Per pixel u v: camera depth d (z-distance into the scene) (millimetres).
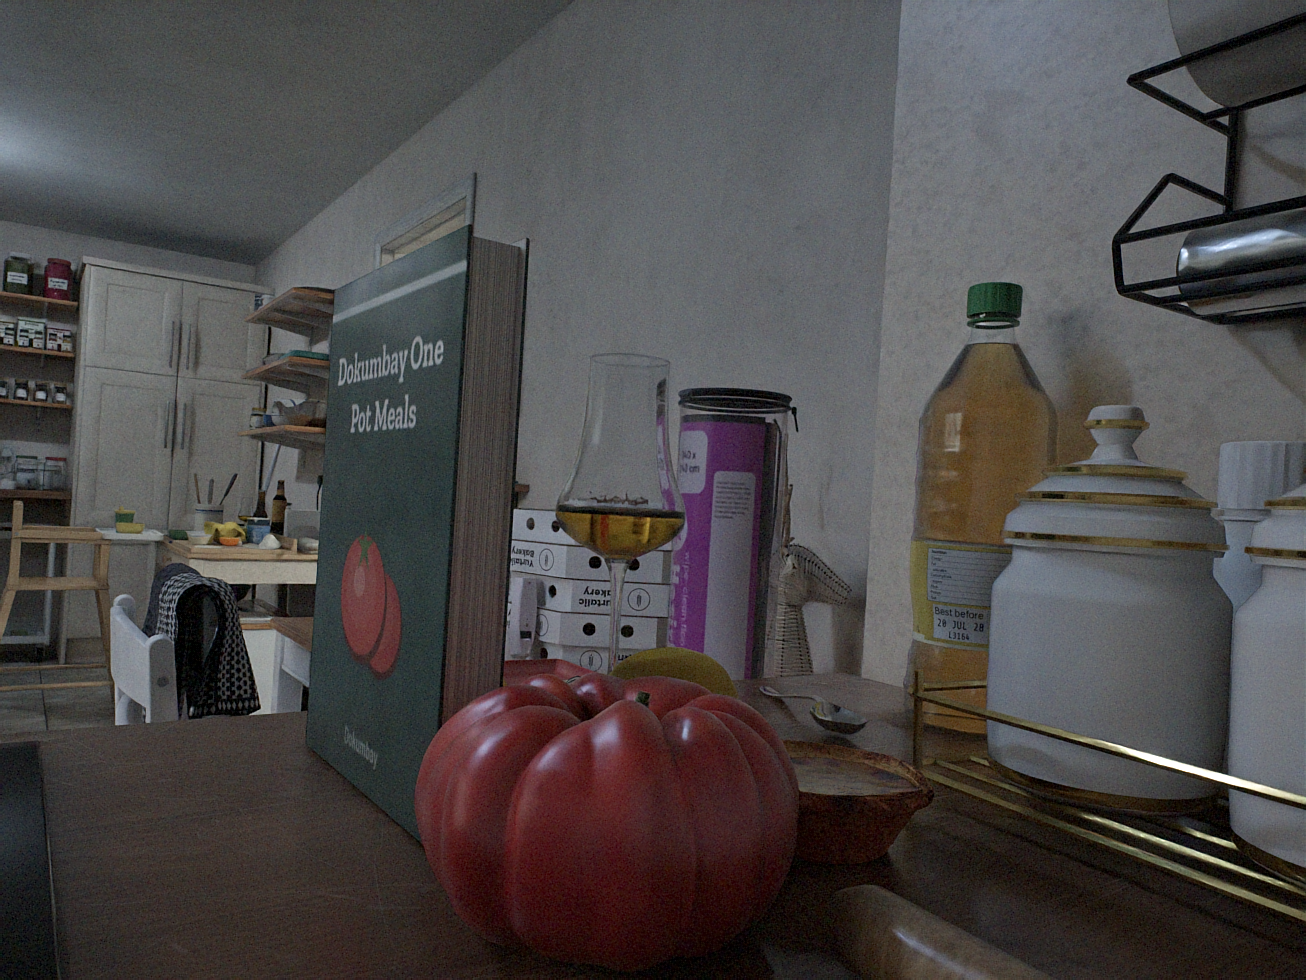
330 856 303
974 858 336
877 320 1589
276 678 1973
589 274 2417
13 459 5297
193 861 294
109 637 3921
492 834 228
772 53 1857
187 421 5249
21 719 3896
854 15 1675
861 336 1618
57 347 5340
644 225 2212
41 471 5024
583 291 2438
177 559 3876
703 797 230
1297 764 279
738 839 228
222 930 250
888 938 227
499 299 320
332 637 403
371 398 379
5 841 288
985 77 636
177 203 4708
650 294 2174
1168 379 523
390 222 3783
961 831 364
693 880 221
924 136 676
